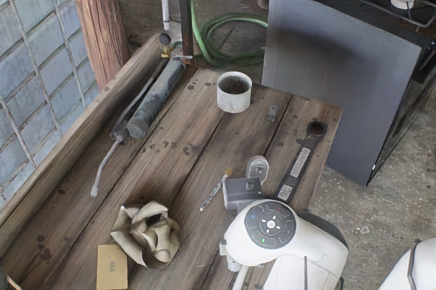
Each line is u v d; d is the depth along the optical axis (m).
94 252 1.048
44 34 1.812
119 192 1.161
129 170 1.208
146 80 1.445
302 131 1.304
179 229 1.086
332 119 1.337
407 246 2.009
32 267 1.019
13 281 0.995
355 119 1.973
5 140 1.787
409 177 2.266
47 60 1.850
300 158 1.225
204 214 1.121
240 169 1.213
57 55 1.935
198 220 1.109
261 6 3.257
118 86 1.319
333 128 1.313
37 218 1.106
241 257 0.710
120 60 1.542
